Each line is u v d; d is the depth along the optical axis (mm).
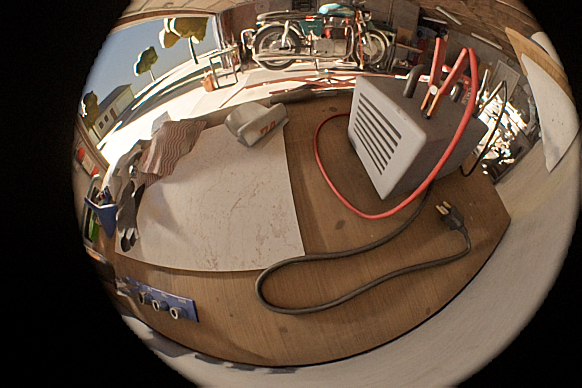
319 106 371
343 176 239
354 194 219
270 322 104
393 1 2280
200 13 1388
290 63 1701
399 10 2524
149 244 117
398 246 170
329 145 281
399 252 165
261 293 124
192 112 2116
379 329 100
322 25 1350
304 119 332
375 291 135
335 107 371
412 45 3256
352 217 197
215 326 80
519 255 61
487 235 159
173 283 98
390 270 151
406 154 136
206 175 224
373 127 186
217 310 98
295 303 124
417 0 2000
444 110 148
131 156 214
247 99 2243
